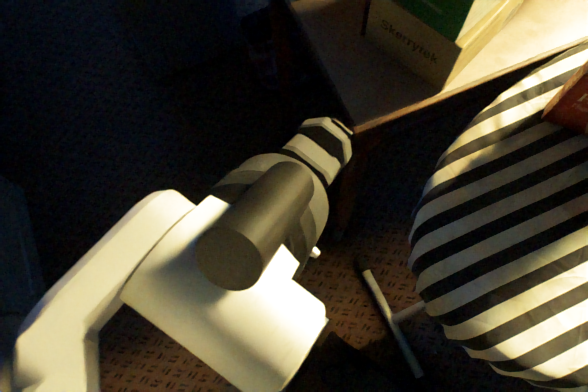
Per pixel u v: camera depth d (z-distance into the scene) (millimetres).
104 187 1317
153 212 229
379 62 592
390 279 1202
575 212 452
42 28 1533
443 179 467
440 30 497
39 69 1472
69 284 206
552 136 484
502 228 447
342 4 628
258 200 223
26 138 1381
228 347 224
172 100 1422
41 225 1278
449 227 447
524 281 428
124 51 1494
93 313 211
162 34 1303
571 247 439
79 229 1271
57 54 1493
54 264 1236
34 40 1515
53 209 1295
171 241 225
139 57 1484
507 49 594
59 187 1320
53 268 1232
